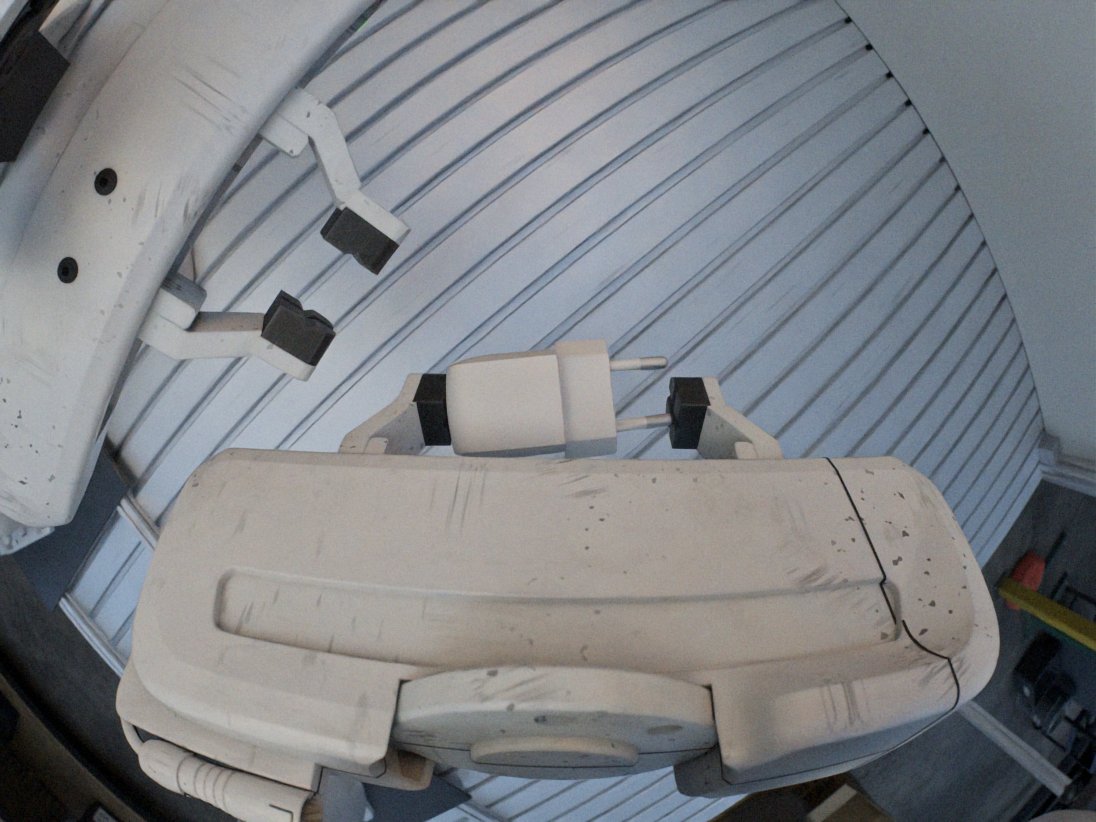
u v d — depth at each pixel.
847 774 1.472
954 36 0.340
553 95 0.445
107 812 1.068
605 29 0.427
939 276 0.518
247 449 0.123
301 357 0.119
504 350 0.465
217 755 0.072
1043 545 1.722
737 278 0.483
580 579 0.095
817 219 0.485
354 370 0.450
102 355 0.085
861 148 0.480
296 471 0.116
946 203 0.513
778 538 0.101
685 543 0.101
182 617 0.082
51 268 0.070
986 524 0.596
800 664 0.078
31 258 0.066
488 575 0.096
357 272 0.437
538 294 0.461
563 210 0.452
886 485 0.110
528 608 0.093
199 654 0.076
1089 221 0.326
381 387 0.455
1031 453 0.596
